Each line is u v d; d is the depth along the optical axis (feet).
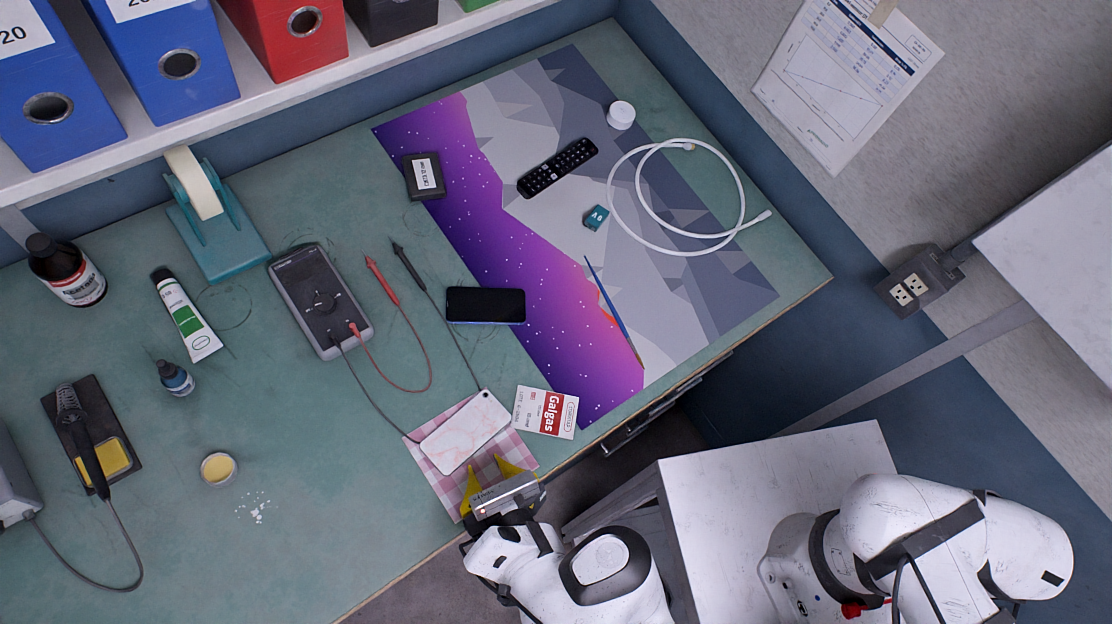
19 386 3.353
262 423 3.477
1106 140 2.894
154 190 3.748
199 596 3.142
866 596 3.254
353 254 3.916
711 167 4.606
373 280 3.876
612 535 2.903
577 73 4.713
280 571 3.236
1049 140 3.067
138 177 3.609
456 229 4.087
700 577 3.605
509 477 3.345
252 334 3.641
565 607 2.798
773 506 3.822
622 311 4.068
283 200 3.971
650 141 4.596
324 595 3.229
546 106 4.558
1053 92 2.965
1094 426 3.542
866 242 4.143
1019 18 2.936
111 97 2.128
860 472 3.992
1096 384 3.427
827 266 4.487
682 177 4.526
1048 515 4.031
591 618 2.768
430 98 4.426
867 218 4.053
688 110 4.764
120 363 3.472
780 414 5.711
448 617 5.968
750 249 4.404
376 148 4.212
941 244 3.742
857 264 4.276
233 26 2.307
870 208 4.002
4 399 3.320
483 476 3.559
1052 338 3.493
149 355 3.511
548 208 4.255
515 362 3.834
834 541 3.223
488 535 2.910
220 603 3.146
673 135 4.656
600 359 3.925
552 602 2.816
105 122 1.993
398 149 4.231
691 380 4.443
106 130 2.017
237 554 3.233
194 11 1.871
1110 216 2.525
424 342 3.788
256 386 3.542
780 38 3.947
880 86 3.548
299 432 3.491
